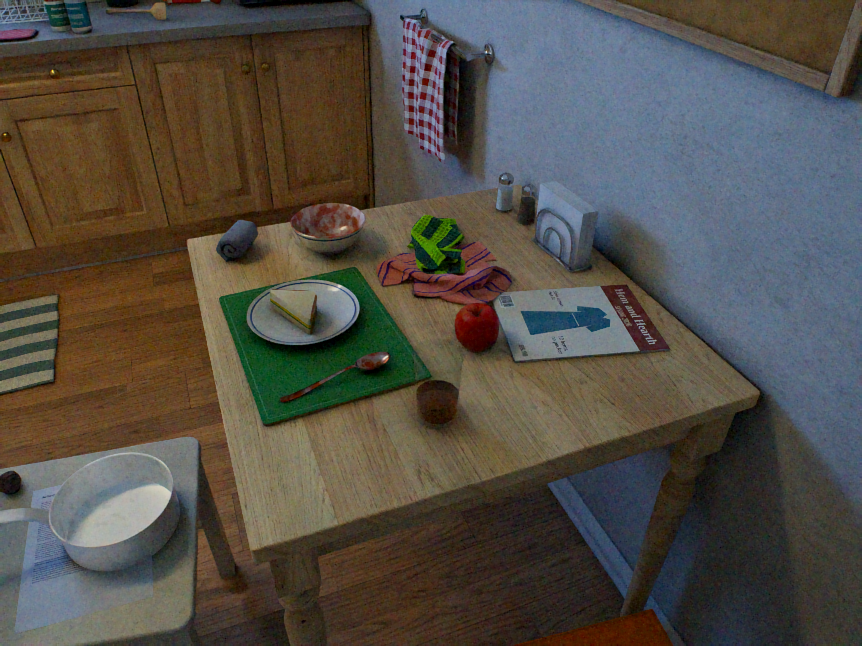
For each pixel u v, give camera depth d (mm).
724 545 1220
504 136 1696
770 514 1093
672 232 1177
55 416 2024
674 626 1432
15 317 2425
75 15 2161
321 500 862
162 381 2161
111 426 1994
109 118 2387
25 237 2506
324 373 1054
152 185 2577
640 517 1472
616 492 1547
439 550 1665
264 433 956
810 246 914
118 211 2590
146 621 1029
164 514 1115
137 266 2730
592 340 1133
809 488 1003
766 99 929
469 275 1242
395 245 1395
